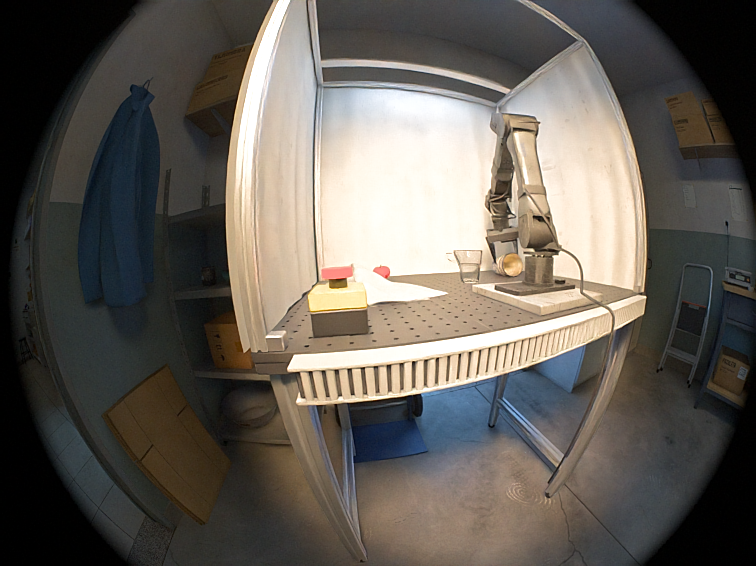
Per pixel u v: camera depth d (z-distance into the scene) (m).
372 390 0.205
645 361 1.083
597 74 0.258
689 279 0.673
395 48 0.977
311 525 0.515
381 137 0.753
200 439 0.634
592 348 1.062
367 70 0.993
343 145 0.737
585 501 0.383
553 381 1.301
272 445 0.935
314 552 0.393
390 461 0.884
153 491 0.275
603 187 0.423
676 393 0.544
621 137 0.299
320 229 0.751
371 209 0.800
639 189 0.290
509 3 0.467
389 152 0.767
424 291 0.495
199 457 0.569
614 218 0.412
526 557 0.271
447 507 0.598
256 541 0.375
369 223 0.806
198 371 0.776
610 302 0.300
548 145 0.598
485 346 0.217
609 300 0.311
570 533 0.279
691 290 0.651
